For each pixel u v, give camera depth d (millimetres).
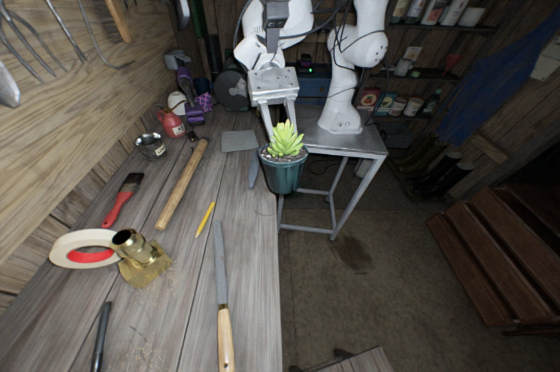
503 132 1410
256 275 466
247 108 1022
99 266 463
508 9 1280
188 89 735
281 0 368
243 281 455
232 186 662
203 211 587
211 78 1783
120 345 370
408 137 2034
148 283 444
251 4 453
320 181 1911
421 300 1214
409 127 2284
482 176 1543
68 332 380
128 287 438
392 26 1315
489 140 1493
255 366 356
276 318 408
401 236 1520
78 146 542
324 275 1298
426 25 1333
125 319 398
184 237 527
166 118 792
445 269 1353
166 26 1007
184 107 976
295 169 423
